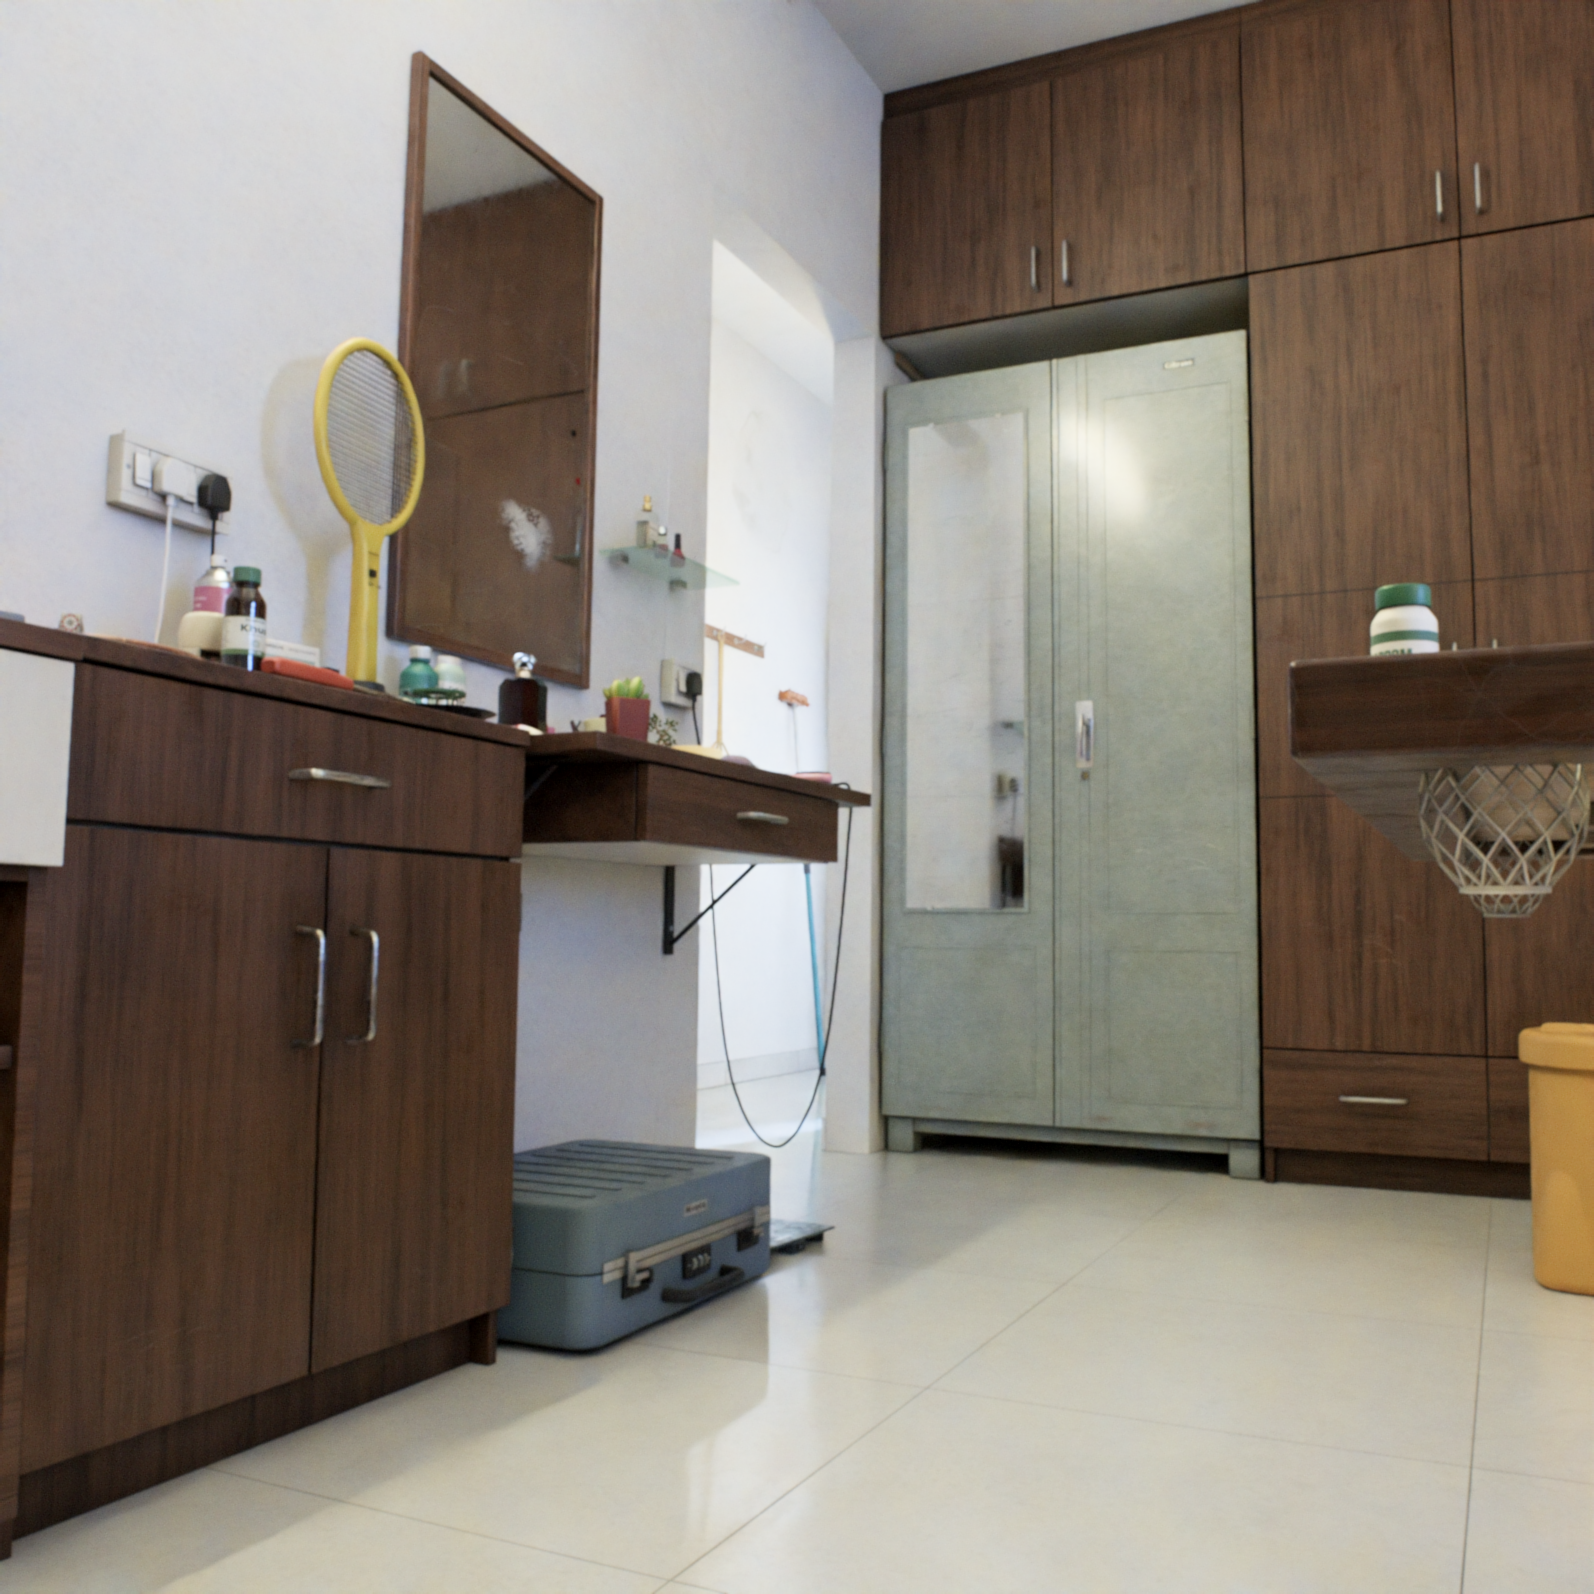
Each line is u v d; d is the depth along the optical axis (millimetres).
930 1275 2346
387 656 2124
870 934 3693
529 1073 2401
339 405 2048
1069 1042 3487
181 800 1399
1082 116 3656
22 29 1607
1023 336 3831
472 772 1797
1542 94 3188
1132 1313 2117
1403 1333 2014
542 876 2450
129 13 1738
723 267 4995
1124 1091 3421
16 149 1599
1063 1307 2149
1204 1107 3338
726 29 3131
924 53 3753
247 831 1472
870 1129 3656
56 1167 1264
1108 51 3663
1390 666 606
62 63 1654
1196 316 3688
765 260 3409
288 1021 1513
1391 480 3261
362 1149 1605
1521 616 3120
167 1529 1301
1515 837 1259
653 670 2788
